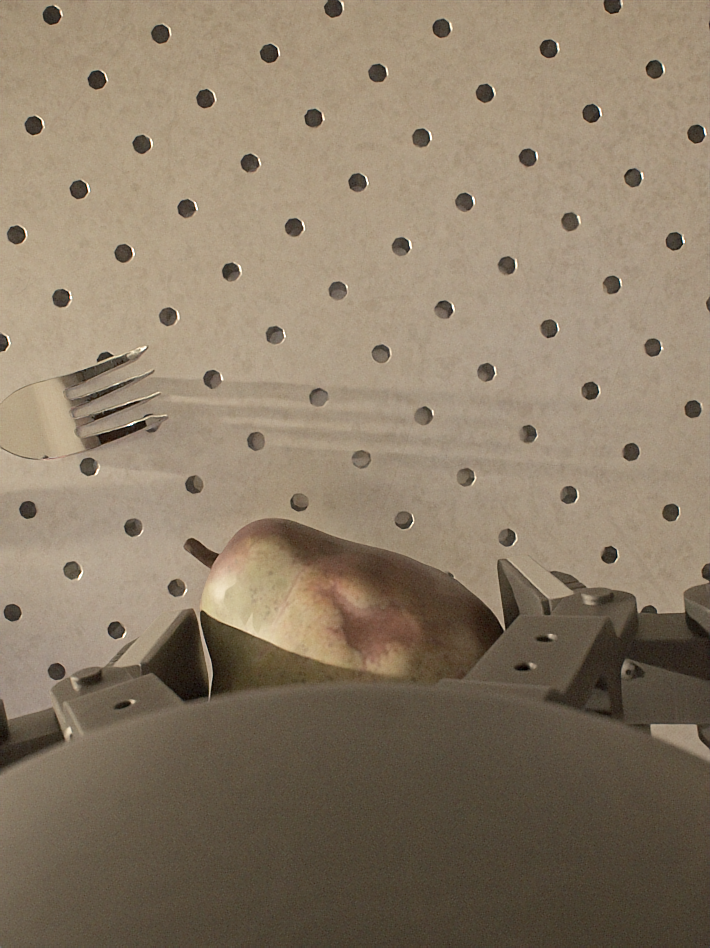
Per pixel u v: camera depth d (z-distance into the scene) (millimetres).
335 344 225
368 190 222
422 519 230
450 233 224
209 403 226
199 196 222
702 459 230
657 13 220
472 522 230
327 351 226
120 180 221
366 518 229
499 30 220
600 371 227
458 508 230
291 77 220
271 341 237
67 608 230
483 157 222
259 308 224
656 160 223
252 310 224
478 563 231
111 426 226
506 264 233
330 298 224
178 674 137
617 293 226
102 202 221
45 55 218
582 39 220
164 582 230
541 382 227
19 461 226
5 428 219
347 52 219
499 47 220
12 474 227
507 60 220
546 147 222
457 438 228
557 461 229
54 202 221
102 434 221
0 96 219
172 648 136
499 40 220
